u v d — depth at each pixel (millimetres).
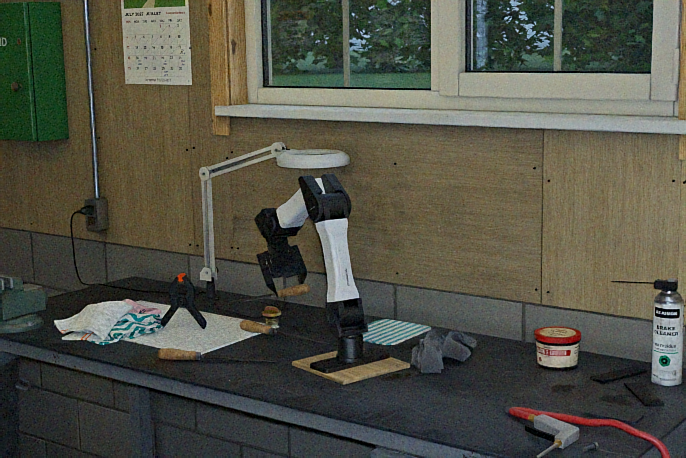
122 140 3660
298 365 2655
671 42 2564
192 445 3685
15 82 3667
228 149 3381
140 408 3685
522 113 2809
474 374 2582
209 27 3333
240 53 3355
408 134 2977
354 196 3119
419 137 2958
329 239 2634
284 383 2542
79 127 3779
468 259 2925
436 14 2953
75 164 3822
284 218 2820
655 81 2601
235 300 3133
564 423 2184
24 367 4180
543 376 2557
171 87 3486
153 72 3521
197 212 3503
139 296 3420
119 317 2962
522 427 2233
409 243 3031
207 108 3407
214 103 3369
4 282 3015
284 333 2908
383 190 3056
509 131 2793
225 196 3419
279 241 2909
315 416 2402
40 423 4174
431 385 2508
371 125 3046
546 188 2755
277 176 3279
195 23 3382
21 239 4069
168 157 3542
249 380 2569
